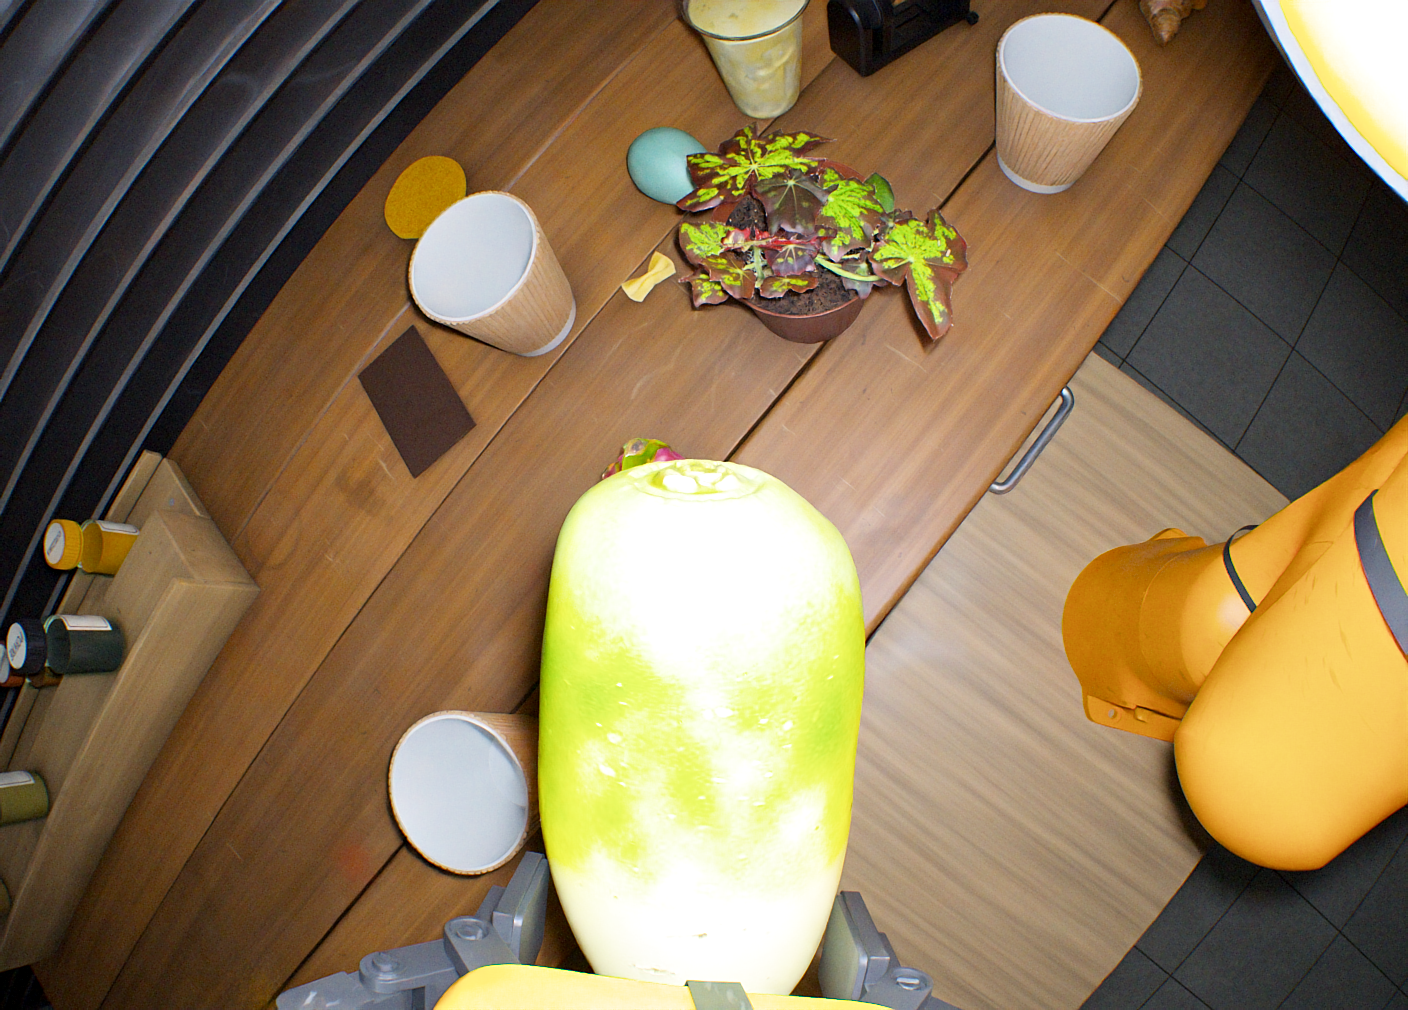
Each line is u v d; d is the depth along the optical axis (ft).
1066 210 1.645
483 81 2.101
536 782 1.366
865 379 1.684
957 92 1.759
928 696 1.973
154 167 1.803
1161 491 1.919
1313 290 4.145
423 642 1.810
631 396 1.800
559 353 1.861
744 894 0.527
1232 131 1.581
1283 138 4.341
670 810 0.519
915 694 1.982
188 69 1.686
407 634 1.824
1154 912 1.714
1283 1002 3.384
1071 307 1.606
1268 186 4.323
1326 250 4.155
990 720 1.924
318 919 1.748
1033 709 1.903
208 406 2.124
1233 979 3.525
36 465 2.032
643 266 1.855
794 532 0.553
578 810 0.552
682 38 1.967
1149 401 1.966
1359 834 0.667
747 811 0.521
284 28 1.841
